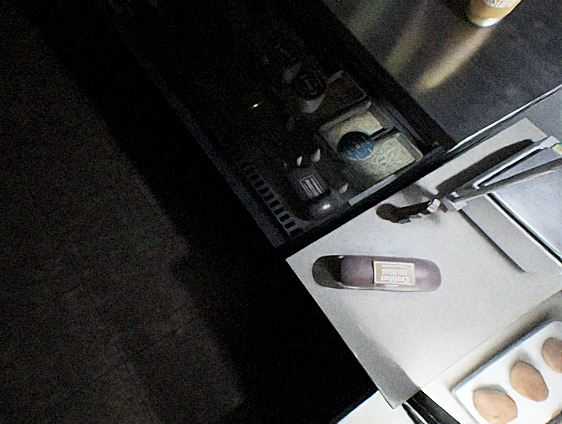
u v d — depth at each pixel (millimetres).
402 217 763
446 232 780
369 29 490
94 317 1511
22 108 1846
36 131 1806
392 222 783
